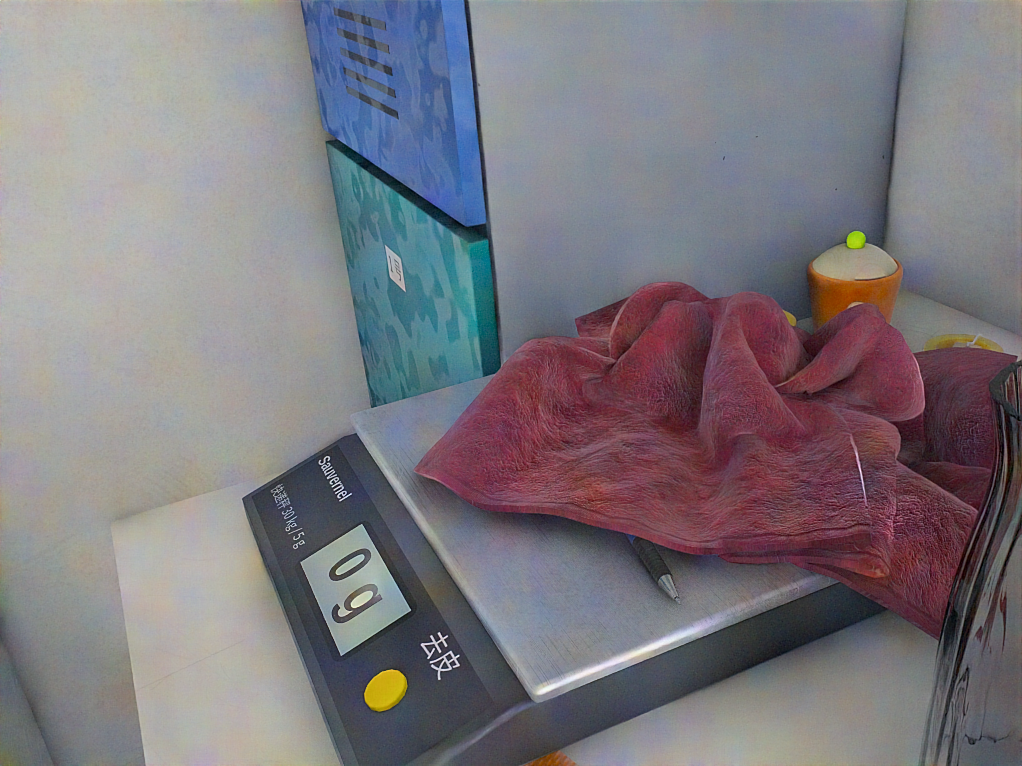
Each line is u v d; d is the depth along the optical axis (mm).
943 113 850
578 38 738
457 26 699
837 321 621
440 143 766
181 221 1105
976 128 823
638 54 764
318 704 504
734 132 828
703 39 782
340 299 1219
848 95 862
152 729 516
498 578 508
